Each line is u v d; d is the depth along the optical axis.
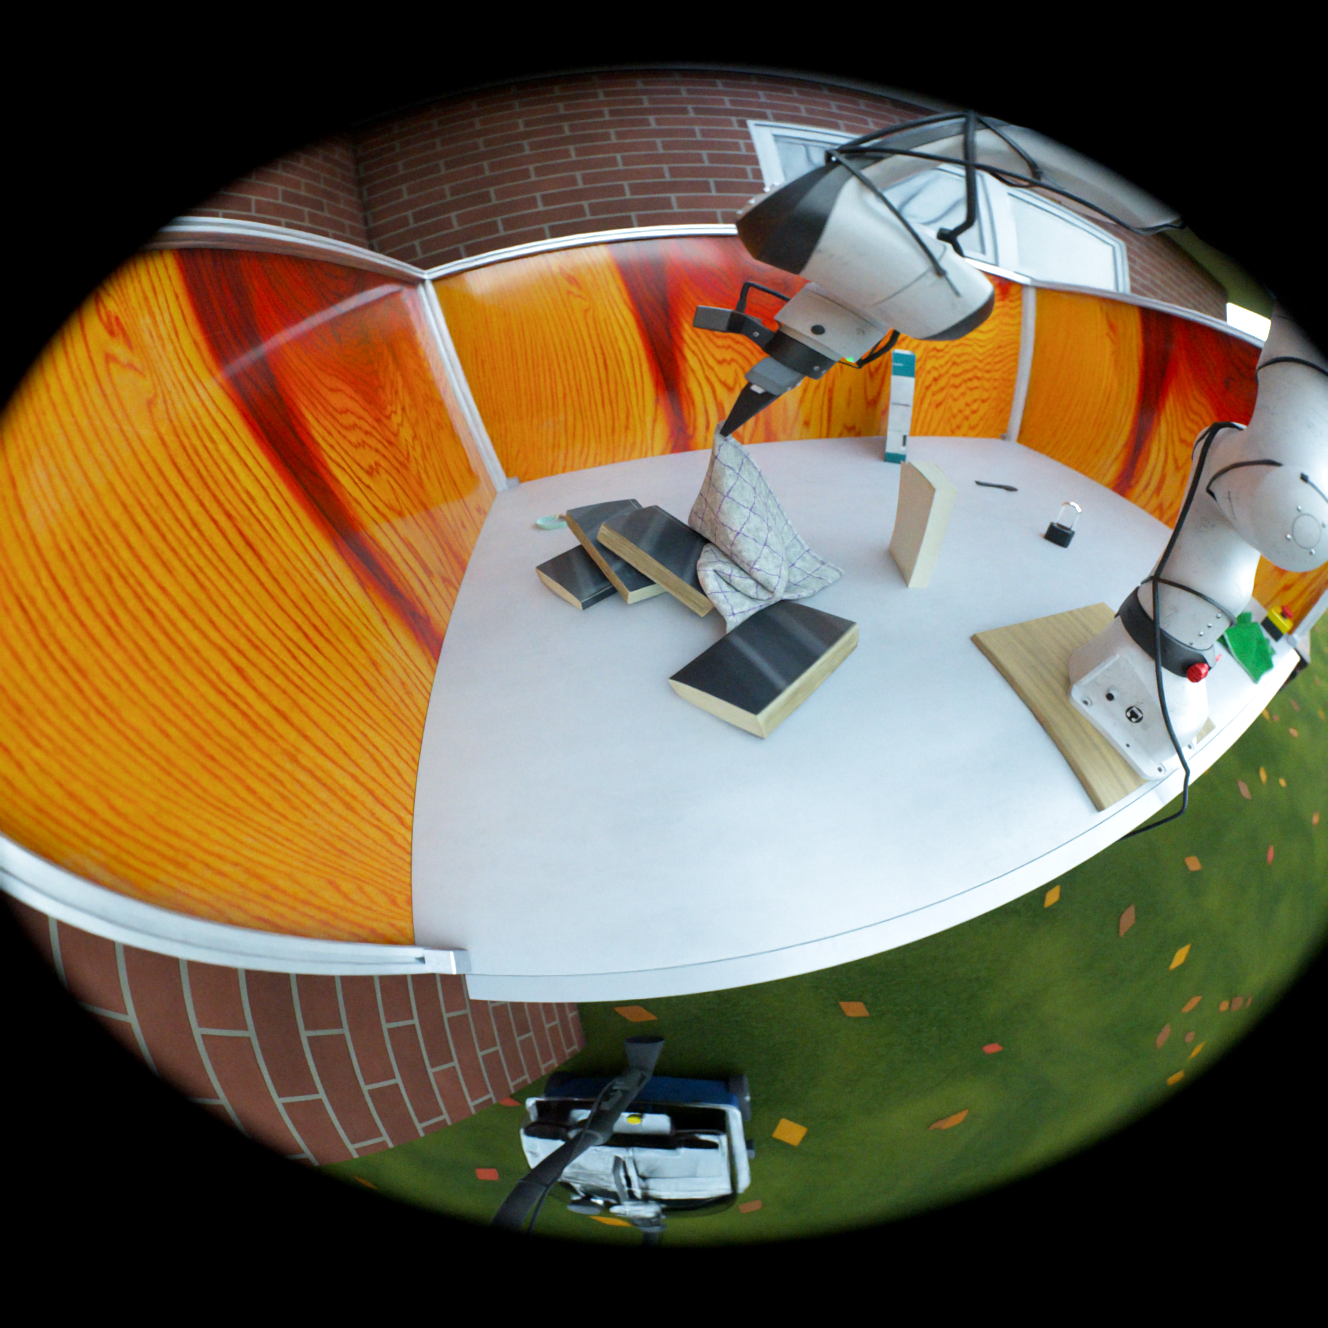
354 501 0.395
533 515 0.843
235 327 0.135
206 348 0.118
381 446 0.455
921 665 0.444
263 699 0.234
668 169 0.347
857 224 0.109
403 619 0.478
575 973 0.254
